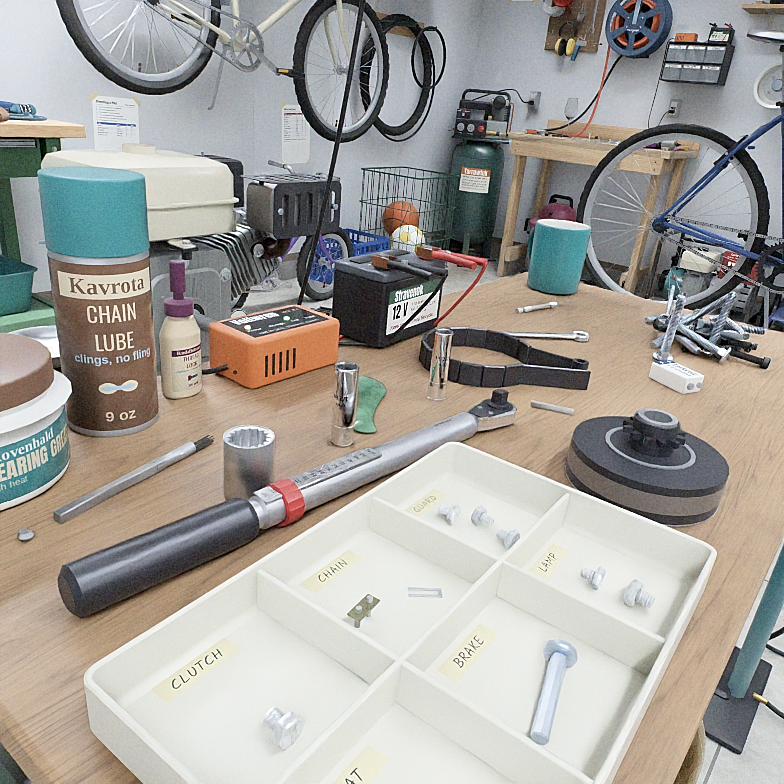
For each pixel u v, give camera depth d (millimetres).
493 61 4625
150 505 413
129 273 448
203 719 274
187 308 526
